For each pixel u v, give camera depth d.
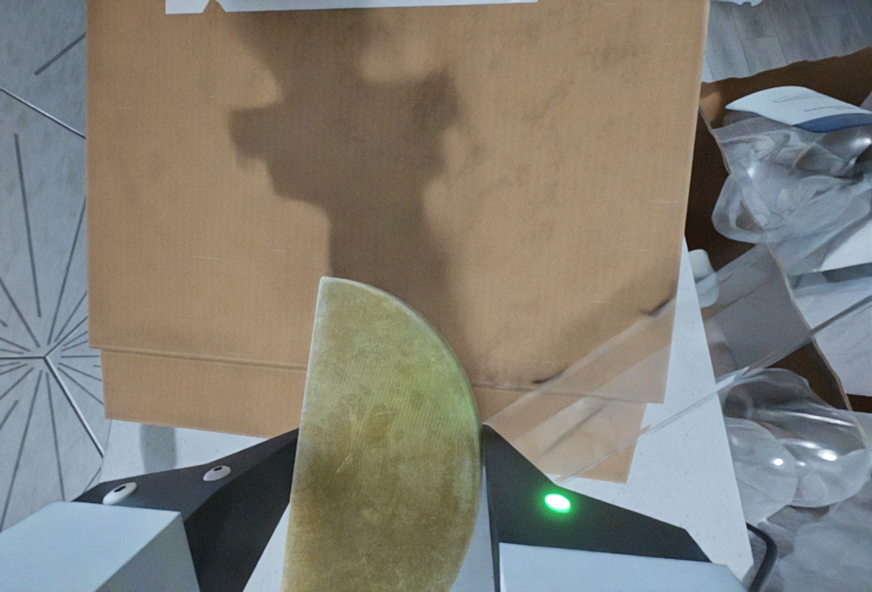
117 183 0.260
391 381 0.099
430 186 0.232
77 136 0.291
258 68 0.241
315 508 0.094
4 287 0.240
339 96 0.235
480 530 0.264
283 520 0.280
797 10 1.391
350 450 0.096
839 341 0.410
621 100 0.214
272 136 0.243
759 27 1.389
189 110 0.249
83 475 0.288
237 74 0.243
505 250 0.229
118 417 0.268
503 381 0.235
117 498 0.068
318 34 0.235
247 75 0.242
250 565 0.079
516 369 0.233
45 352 0.264
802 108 0.391
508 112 0.223
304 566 0.091
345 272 0.243
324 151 0.239
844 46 1.332
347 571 0.089
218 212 0.252
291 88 0.239
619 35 0.212
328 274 0.245
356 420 0.097
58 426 0.271
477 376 0.237
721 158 0.440
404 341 0.102
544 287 0.227
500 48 0.221
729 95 0.578
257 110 0.243
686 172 0.213
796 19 1.382
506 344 0.233
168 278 0.260
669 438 0.267
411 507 0.091
